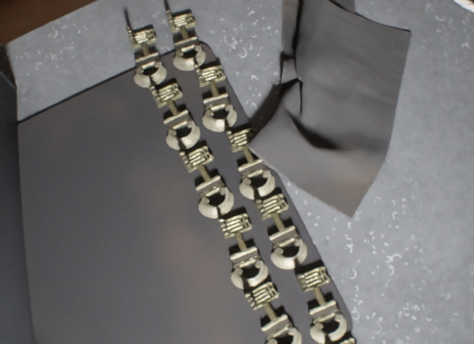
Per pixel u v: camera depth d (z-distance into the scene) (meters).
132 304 0.526
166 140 0.569
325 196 0.552
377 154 0.556
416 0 0.614
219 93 0.583
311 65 0.566
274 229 0.542
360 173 0.553
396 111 0.576
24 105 0.591
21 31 1.513
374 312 0.520
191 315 0.522
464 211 0.545
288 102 0.566
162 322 0.520
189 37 0.607
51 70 0.601
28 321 0.512
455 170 0.557
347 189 0.553
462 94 0.580
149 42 0.602
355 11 0.611
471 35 0.600
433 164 0.559
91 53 0.605
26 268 0.536
